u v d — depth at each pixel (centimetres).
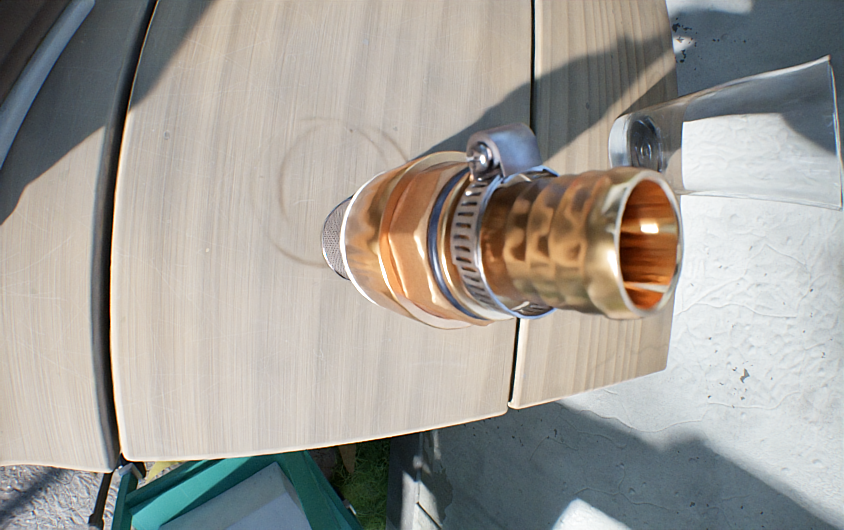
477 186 7.3
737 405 31.3
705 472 33.0
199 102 12.8
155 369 12.6
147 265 12.3
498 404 20.9
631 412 42.5
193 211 13.0
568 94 22.4
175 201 12.7
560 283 5.8
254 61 13.6
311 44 14.7
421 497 84.4
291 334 15.1
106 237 12.2
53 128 10.0
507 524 59.0
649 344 28.9
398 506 92.5
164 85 12.1
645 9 27.7
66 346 10.8
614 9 25.1
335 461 91.4
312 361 15.6
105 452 11.5
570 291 5.7
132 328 12.1
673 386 38.2
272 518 53.3
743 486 28.5
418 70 17.2
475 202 7.0
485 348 20.1
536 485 54.6
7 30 6.8
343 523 70.2
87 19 9.9
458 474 72.5
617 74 25.1
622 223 6.8
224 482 58.7
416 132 17.4
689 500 33.8
